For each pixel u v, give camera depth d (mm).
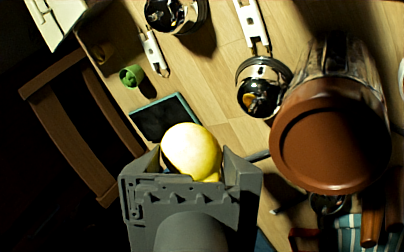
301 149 180
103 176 699
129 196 206
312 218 443
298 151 183
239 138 410
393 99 244
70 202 1390
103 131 1676
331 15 234
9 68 1182
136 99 475
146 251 226
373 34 219
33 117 1303
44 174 1301
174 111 429
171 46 365
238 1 273
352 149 157
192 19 298
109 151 1679
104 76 482
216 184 192
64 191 1376
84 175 658
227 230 195
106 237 4785
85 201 4113
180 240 155
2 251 950
